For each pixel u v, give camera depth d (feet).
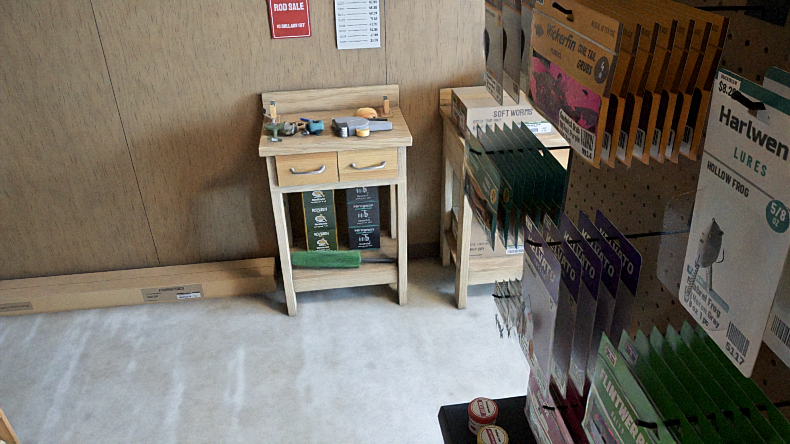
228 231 9.565
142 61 7.985
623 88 1.355
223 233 9.571
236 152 8.874
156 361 8.211
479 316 8.956
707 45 1.368
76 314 9.142
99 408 7.458
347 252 9.283
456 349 8.336
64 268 9.500
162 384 7.825
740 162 0.949
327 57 8.318
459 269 8.767
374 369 8.024
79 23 7.609
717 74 0.966
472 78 8.776
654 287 2.308
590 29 1.412
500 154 2.590
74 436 7.063
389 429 7.130
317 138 7.669
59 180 8.703
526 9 2.266
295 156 7.604
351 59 8.380
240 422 7.254
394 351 8.326
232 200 9.284
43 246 9.238
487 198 2.459
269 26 7.985
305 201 8.733
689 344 1.495
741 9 1.565
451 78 8.731
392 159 7.817
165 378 7.922
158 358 8.264
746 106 0.867
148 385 7.810
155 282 9.268
